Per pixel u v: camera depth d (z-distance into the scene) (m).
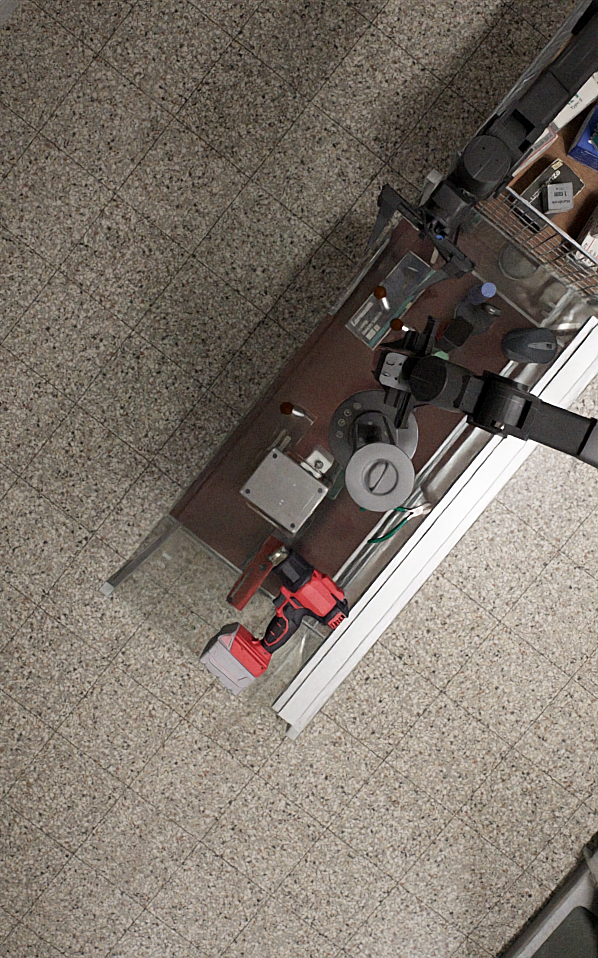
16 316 2.208
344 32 2.148
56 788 2.313
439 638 2.277
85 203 2.184
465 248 2.192
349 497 1.780
